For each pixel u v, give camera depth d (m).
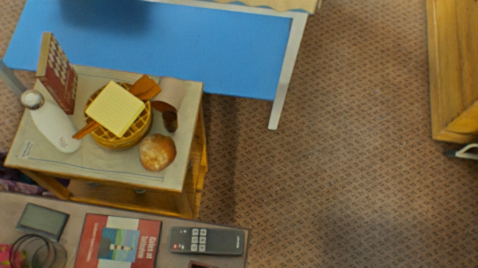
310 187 1.836
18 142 1.122
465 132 1.852
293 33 1.269
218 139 1.916
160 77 1.208
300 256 1.721
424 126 1.962
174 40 1.846
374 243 1.747
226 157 1.883
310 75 2.058
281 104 1.692
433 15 2.121
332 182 1.847
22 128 1.138
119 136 1.040
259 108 1.982
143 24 1.877
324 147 1.911
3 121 1.930
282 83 1.542
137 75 1.209
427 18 2.195
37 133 1.132
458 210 1.809
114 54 1.812
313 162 1.881
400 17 2.207
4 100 1.972
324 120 1.964
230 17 1.901
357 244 1.744
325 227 1.769
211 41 1.848
